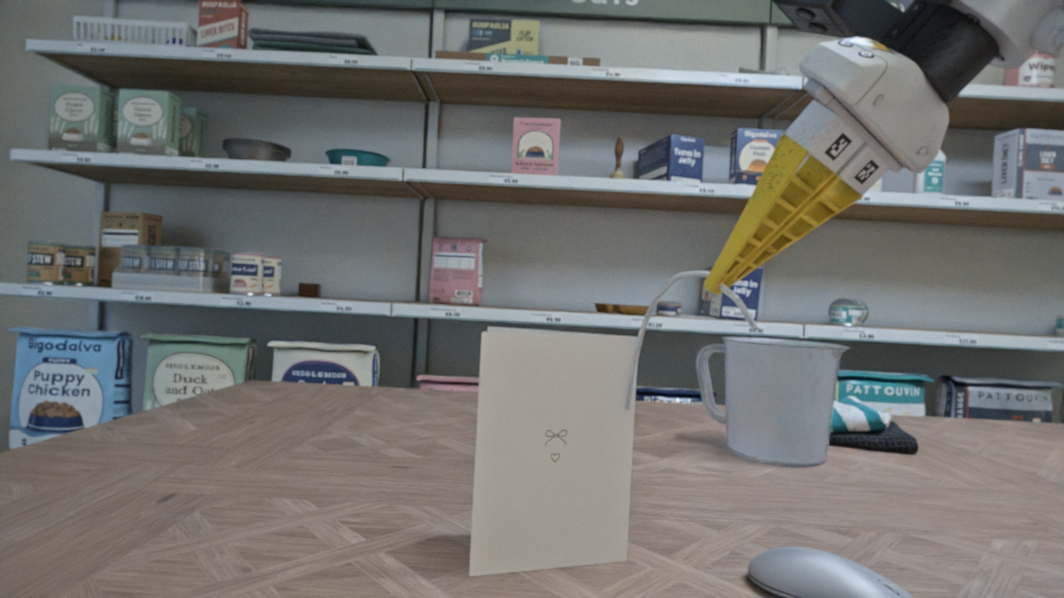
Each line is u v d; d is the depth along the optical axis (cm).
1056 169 151.3
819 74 29.7
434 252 166.3
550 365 44.3
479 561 43.0
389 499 57.7
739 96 159.6
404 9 182.4
